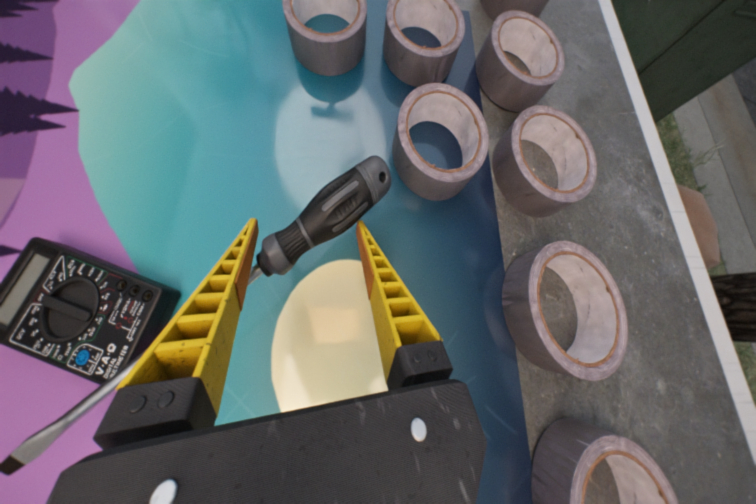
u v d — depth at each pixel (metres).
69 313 0.185
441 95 0.266
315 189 0.261
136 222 0.234
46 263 0.198
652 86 0.915
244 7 0.318
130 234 0.231
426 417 0.083
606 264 0.277
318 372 0.216
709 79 0.876
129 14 0.297
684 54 0.807
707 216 1.263
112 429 0.072
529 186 0.251
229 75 0.288
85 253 0.215
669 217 0.302
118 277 0.198
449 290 0.247
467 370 0.229
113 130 0.256
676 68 0.850
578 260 0.235
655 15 0.824
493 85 0.307
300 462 0.068
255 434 0.071
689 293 0.277
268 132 0.274
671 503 0.185
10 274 0.191
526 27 0.319
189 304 0.109
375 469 0.070
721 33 0.747
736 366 0.263
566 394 0.235
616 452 0.189
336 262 0.243
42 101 0.257
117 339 0.187
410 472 0.071
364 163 0.184
